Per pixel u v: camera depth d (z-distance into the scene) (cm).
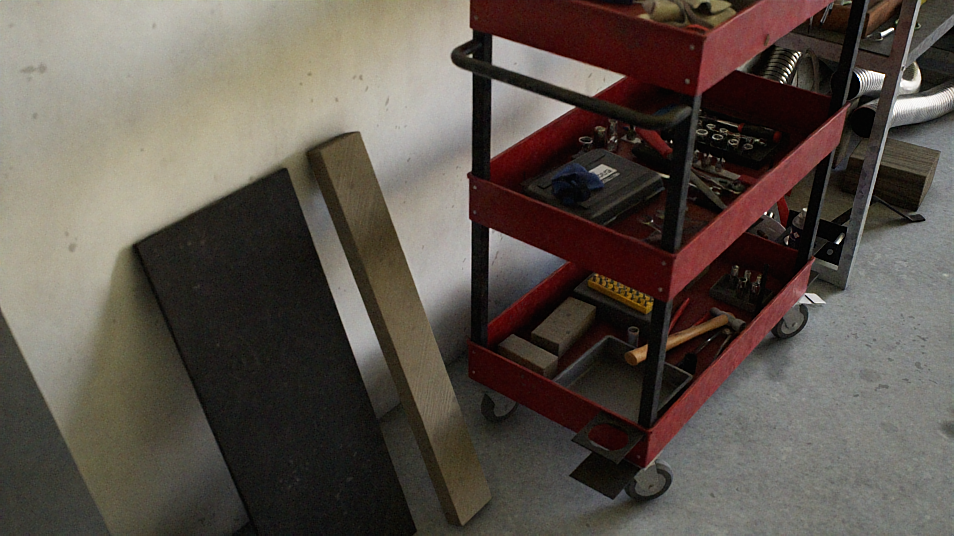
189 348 161.4
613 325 230.8
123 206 151.1
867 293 265.6
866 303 262.1
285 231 173.9
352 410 186.5
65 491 142.2
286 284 174.5
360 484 188.6
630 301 227.1
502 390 211.8
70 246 146.3
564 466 214.9
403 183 202.6
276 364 173.7
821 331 252.6
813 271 250.2
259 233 170.1
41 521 139.9
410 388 189.7
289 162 175.2
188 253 160.5
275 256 172.6
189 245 160.6
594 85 248.8
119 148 146.9
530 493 208.7
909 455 218.4
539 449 218.9
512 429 223.7
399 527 196.3
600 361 220.0
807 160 207.4
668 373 213.5
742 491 209.7
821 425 225.6
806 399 232.4
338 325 183.2
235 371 167.8
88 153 143.1
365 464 189.3
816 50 242.9
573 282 240.1
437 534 199.9
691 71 151.7
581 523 202.5
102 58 139.5
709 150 208.8
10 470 136.6
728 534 200.6
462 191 220.0
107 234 150.6
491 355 208.4
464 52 171.3
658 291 174.3
